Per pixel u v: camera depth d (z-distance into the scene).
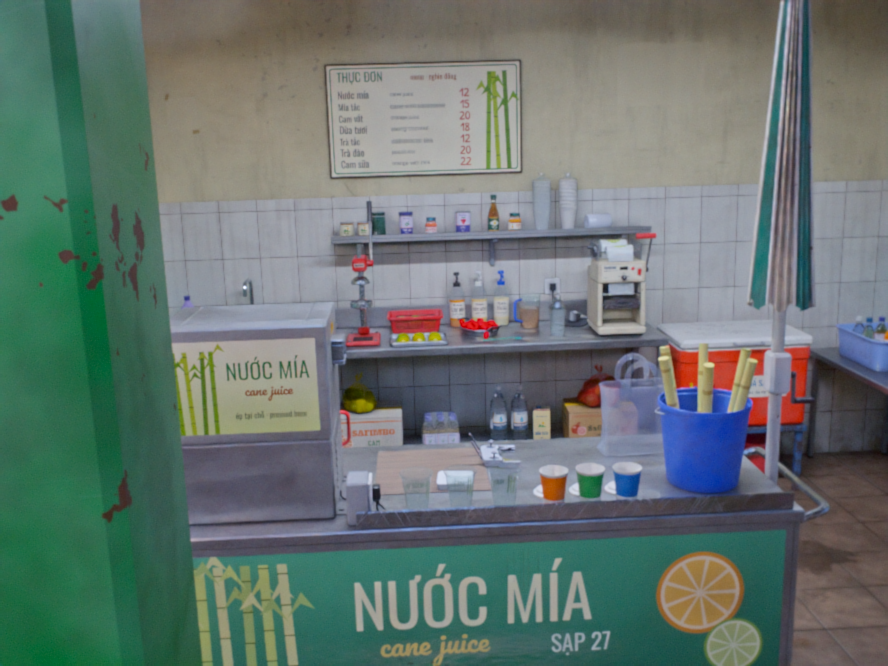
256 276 4.818
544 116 4.717
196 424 2.439
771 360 2.726
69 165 0.187
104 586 0.206
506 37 4.624
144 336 0.225
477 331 4.544
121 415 0.205
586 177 4.795
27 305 0.192
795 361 4.486
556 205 4.815
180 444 0.257
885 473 4.849
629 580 2.511
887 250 4.955
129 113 0.220
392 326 4.692
